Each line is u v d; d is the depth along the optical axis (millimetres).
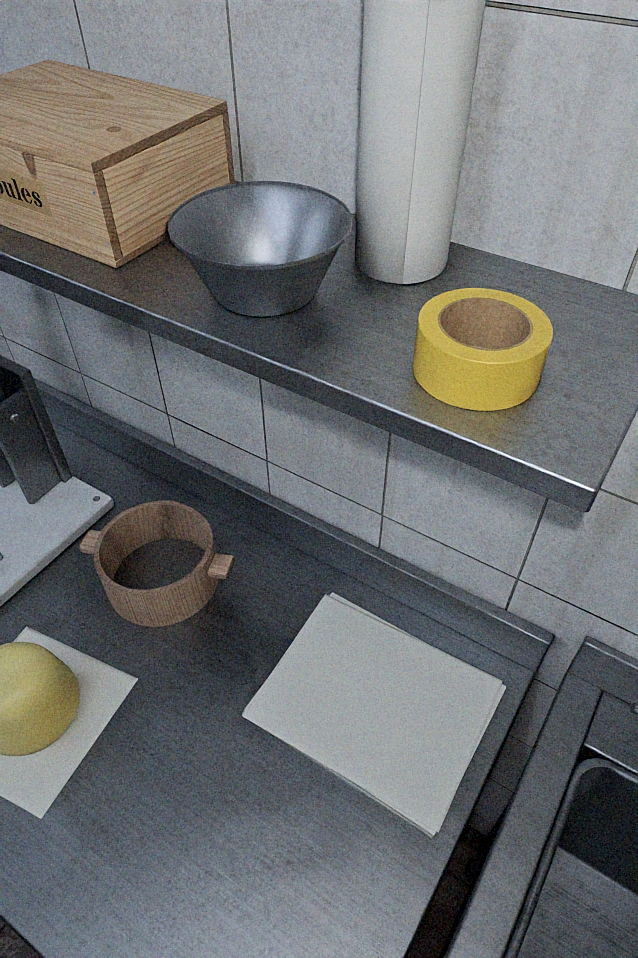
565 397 458
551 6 461
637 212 513
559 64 480
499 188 559
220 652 956
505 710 896
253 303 504
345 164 624
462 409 449
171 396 1043
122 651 957
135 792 825
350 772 826
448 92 456
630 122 478
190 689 917
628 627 804
